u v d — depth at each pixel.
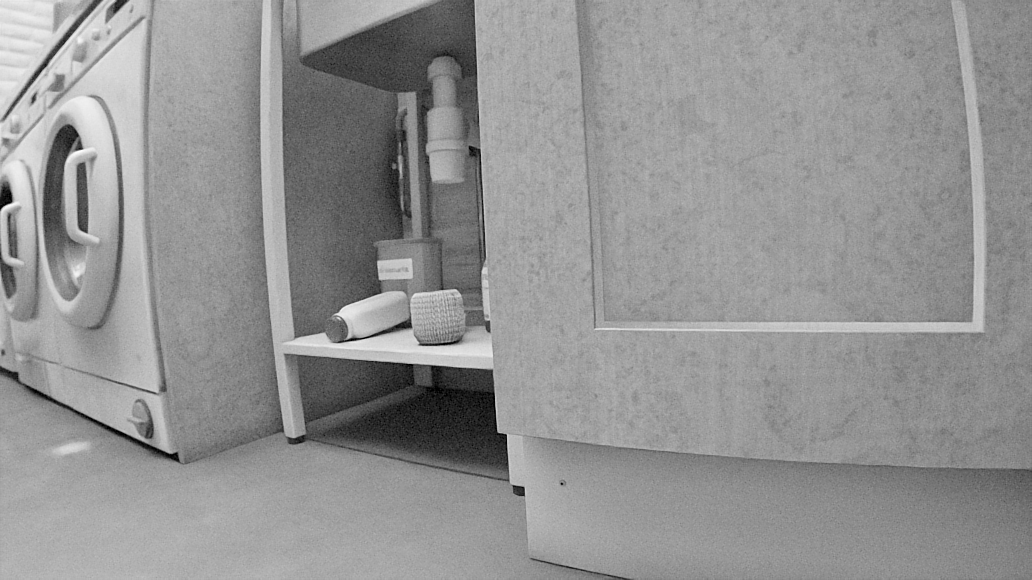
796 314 0.329
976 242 0.269
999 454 0.266
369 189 1.121
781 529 0.375
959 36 0.257
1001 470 0.294
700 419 0.360
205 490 0.644
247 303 0.853
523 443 0.476
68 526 0.505
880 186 0.295
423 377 1.189
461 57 0.868
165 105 0.700
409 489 0.662
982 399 0.270
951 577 0.313
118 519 0.539
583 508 0.454
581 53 0.372
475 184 1.122
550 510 0.470
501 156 0.411
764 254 0.335
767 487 0.378
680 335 0.361
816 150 0.311
